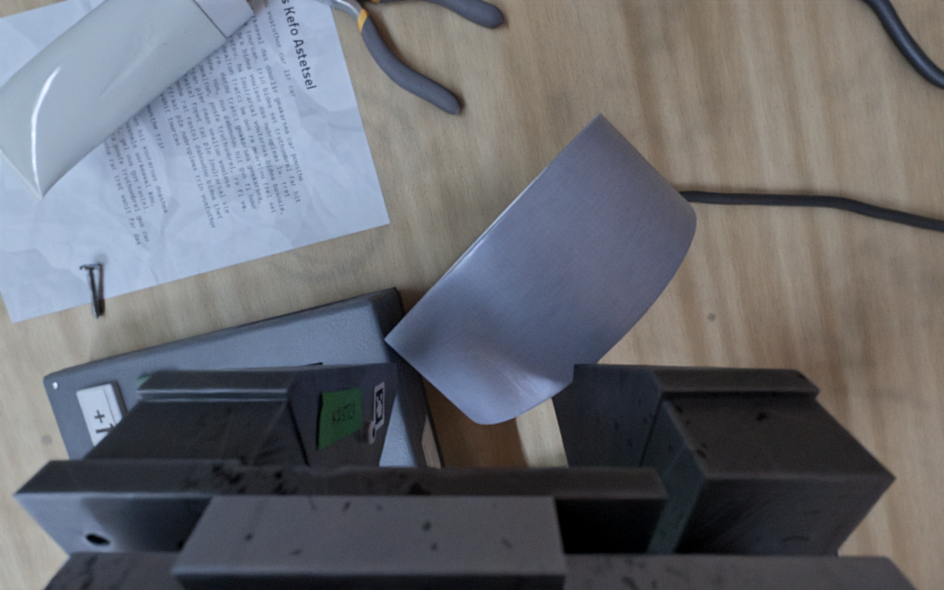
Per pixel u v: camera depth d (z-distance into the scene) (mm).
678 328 251
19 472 249
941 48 241
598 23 235
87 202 237
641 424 71
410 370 214
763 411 62
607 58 237
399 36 233
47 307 241
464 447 255
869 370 256
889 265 251
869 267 251
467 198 242
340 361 176
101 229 238
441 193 241
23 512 252
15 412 246
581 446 111
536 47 236
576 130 240
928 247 251
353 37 233
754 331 253
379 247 243
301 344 179
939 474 263
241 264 242
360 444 106
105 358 230
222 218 239
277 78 233
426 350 136
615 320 116
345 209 240
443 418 253
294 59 233
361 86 235
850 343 255
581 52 236
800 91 241
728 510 56
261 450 57
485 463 256
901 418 260
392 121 237
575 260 114
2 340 243
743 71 239
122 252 240
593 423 100
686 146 242
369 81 235
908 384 258
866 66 241
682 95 240
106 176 236
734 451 56
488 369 127
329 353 176
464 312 121
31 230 237
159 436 59
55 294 241
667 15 236
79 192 236
